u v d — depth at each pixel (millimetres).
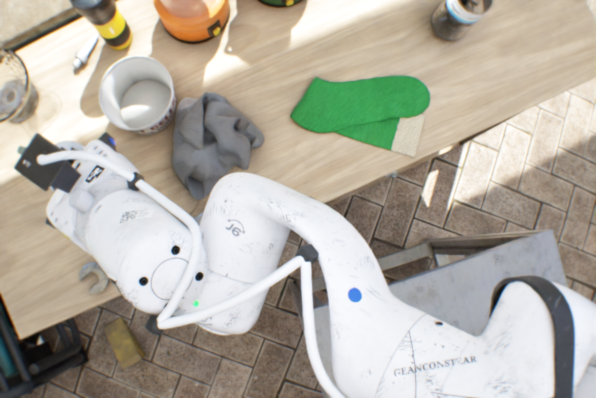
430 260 1857
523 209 1877
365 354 417
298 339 1823
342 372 426
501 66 961
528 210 1877
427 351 404
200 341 1810
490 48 963
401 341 413
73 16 950
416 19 963
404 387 400
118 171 511
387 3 964
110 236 466
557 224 1876
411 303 981
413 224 1862
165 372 1798
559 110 1910
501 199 1876
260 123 939
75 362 1560
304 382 1810
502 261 991
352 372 421
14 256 909
